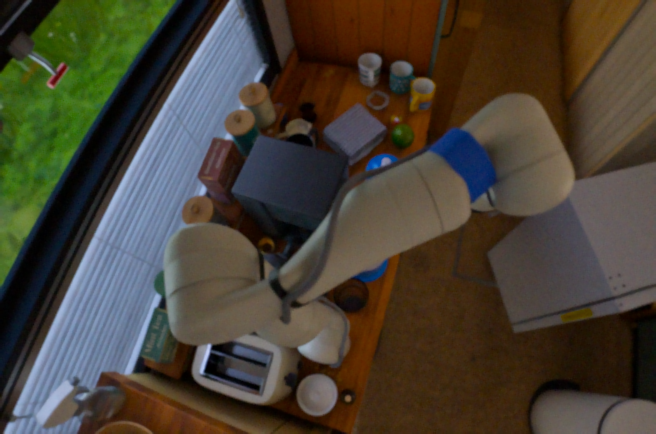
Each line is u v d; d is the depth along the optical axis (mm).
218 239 323
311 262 284
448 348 1742
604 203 1076
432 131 2187
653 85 1331
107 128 668
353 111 1173
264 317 305
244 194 824
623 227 1038
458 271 1888
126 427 632
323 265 270
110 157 639
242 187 831
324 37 1269
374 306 997
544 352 1673
